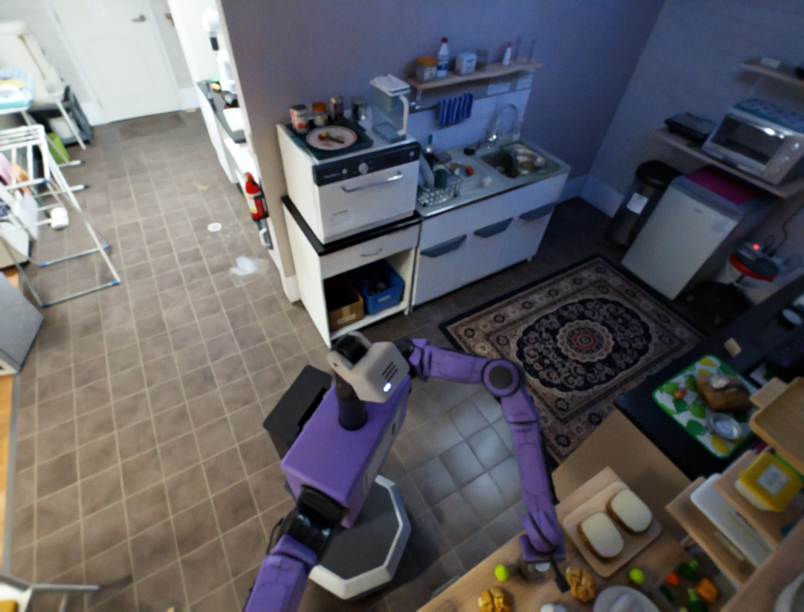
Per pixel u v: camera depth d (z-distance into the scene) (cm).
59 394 237.1
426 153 246.7
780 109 244.9
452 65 231.3
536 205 277.4
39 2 384.2
